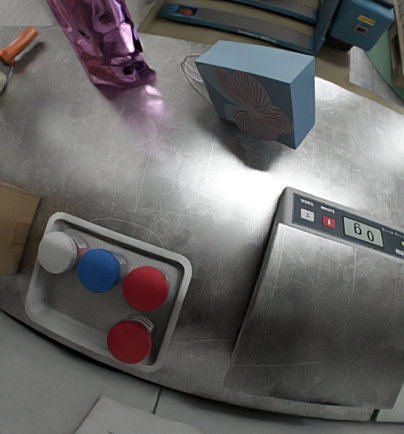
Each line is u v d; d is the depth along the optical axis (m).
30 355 0.315
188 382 0.369
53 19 0.774
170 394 0.362
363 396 0.276
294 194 0.377
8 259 0.363
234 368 0.289
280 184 0.426
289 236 0.317
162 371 0.373
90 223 0.375
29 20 0.670
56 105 0.456
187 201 0.421
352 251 0.313
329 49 1.529
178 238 0.411
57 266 0.327
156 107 0.451
